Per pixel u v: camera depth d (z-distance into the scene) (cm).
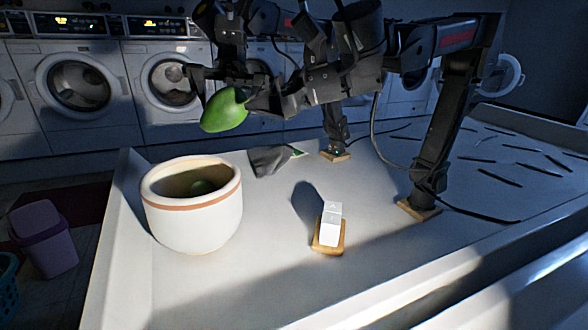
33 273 148.2
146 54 216.9
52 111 210.9
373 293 41.0
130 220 57.3
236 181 52.6
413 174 66.5
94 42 201.3
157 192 57.4
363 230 65.3
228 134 274.7
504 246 51.4
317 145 109.3
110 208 56.7
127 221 56.1
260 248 58.9
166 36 261.6
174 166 60.0
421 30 37.6
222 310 46.1
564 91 407.4
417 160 64.7
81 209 197.9
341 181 85.1
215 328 43.4
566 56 399.5
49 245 138.5
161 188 58.6
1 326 120.5
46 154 222.9
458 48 46.1
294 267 54.7
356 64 34.1
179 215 46.8
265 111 39.7
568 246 51.6
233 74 51.4
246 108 41.3
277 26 58.3
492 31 48.5
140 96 229.0
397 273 54.3
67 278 146.2
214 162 62.0
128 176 69.5
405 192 80.9
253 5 52.8
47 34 229.3
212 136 269.3
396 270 55.0
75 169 237.0
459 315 38.4
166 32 261.5
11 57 189.7
